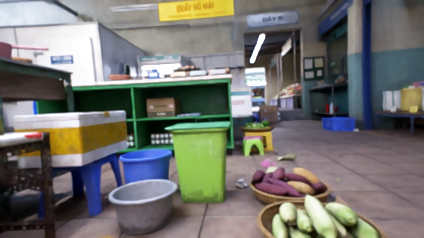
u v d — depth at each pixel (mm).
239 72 6626
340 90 5689
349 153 2170
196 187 1192
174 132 1171
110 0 6901
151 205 925
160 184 1139
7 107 4838
